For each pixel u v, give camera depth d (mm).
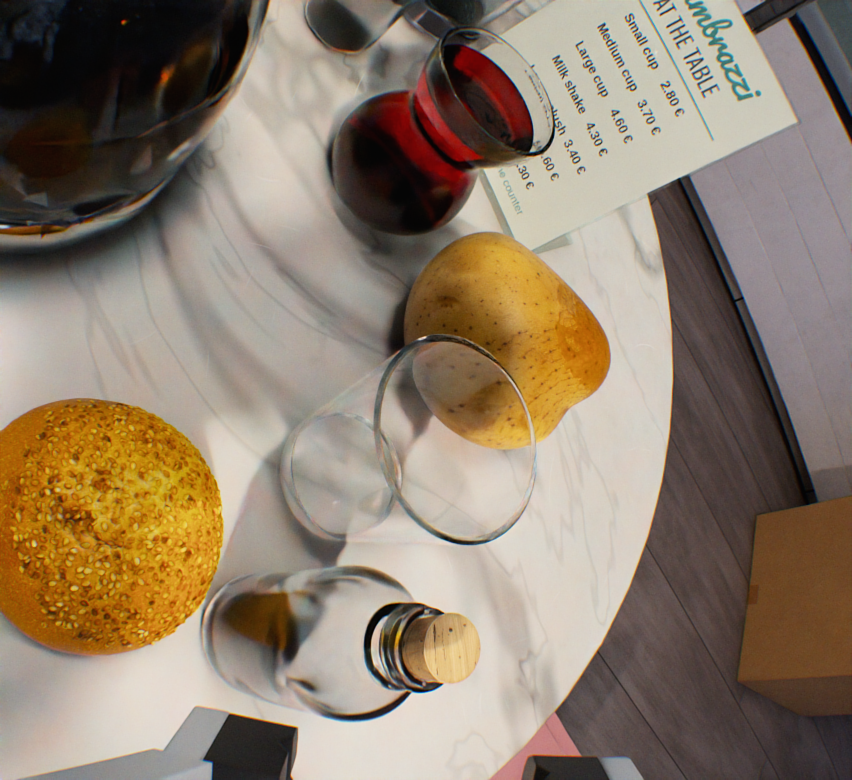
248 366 240
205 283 237
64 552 154
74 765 166
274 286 255
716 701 1624
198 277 236
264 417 239
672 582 1611
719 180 2031
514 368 249
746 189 1981
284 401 245
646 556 1568
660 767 1427
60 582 154
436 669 136
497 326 248
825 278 1899
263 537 227
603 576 327
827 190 1803
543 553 305
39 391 191
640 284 416
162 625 174
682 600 1621
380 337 280
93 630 159
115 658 185
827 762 2002
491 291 251
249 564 221
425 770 239
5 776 152
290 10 295
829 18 1598
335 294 271
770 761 1746
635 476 363
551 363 253
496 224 344
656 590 1563
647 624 1512
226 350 236
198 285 235
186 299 231
